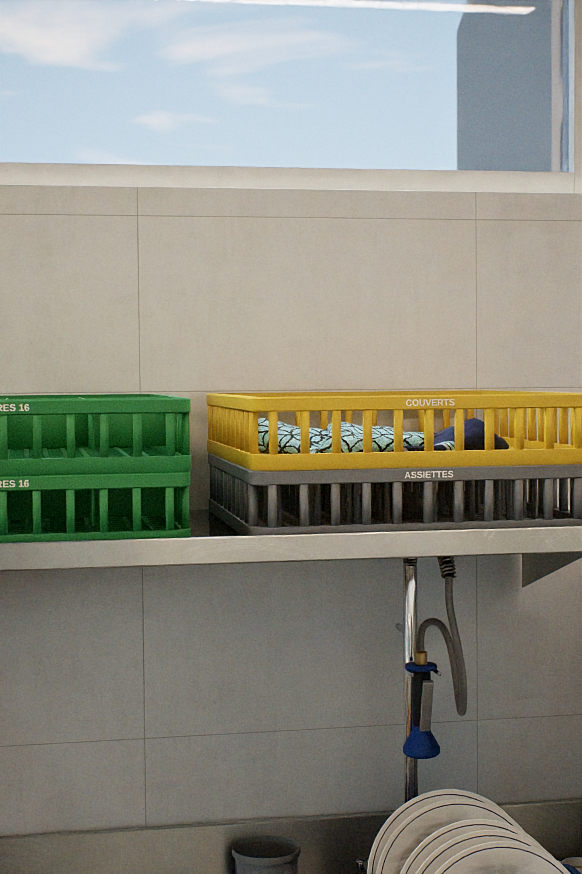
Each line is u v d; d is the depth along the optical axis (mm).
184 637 2403
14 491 1949
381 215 2432
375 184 2449
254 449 1898
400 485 1916
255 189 2391
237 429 2026
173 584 2396
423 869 1965
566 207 2492
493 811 2145
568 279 2499
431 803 2183
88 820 2388
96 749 2385
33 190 2324
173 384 2380
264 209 2395
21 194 2321
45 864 2346
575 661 2534
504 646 2508
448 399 1921
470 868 1933
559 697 2531
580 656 2535
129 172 2372
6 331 2326
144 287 2364
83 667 2374
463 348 2469
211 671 2414
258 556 1859
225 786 2428
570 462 1959
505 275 2477
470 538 1910
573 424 1969
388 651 2470
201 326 2384
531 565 2444
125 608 2383
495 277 2474
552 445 1954
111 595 2377
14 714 2357
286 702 2441
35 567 1807
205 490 2398
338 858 2437
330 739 2458
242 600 2418
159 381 2376
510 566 2503
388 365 2446
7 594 2346
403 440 2005
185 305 2378
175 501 1973
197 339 2384
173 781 2411
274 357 2409
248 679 2427
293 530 1890
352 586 2453
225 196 2382
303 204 2407
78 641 2371
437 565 2479
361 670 2462
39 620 2358
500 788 2519
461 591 2489
